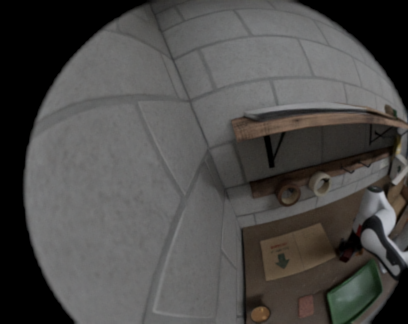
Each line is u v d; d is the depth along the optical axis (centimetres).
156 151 17.1
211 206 35.2
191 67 28.9
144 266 9.8
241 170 52.3
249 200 61.3
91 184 6.5
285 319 24.9
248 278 47.1
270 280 42.1
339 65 16.1
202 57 26.6
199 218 26.0
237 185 56.7
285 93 32.6
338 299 19.0
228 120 40.7
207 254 24.6
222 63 28.1
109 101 8.0
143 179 13.5
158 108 18.5
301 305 26.5
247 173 52.8
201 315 13.9
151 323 6.1
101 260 5.5
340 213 50.7
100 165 7.7
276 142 44.1
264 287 41.0
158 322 6.9
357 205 46.5
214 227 33.2
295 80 28.6
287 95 32.9
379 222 11.4
